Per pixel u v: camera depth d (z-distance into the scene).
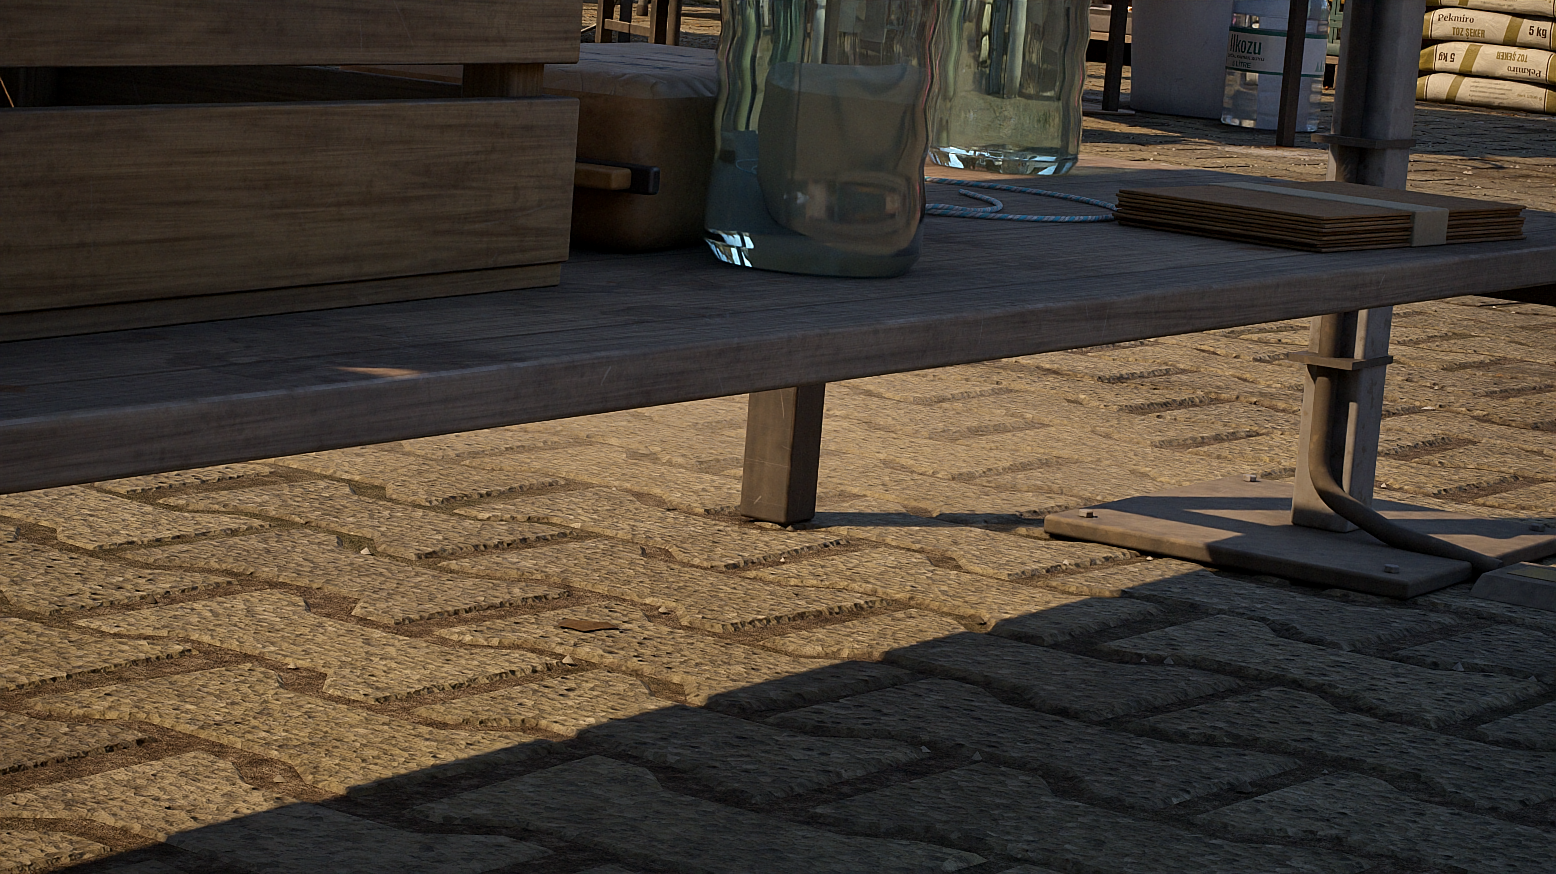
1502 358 3.530
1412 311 3.875
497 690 1.796
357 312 1.196
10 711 1.672
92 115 1.077
